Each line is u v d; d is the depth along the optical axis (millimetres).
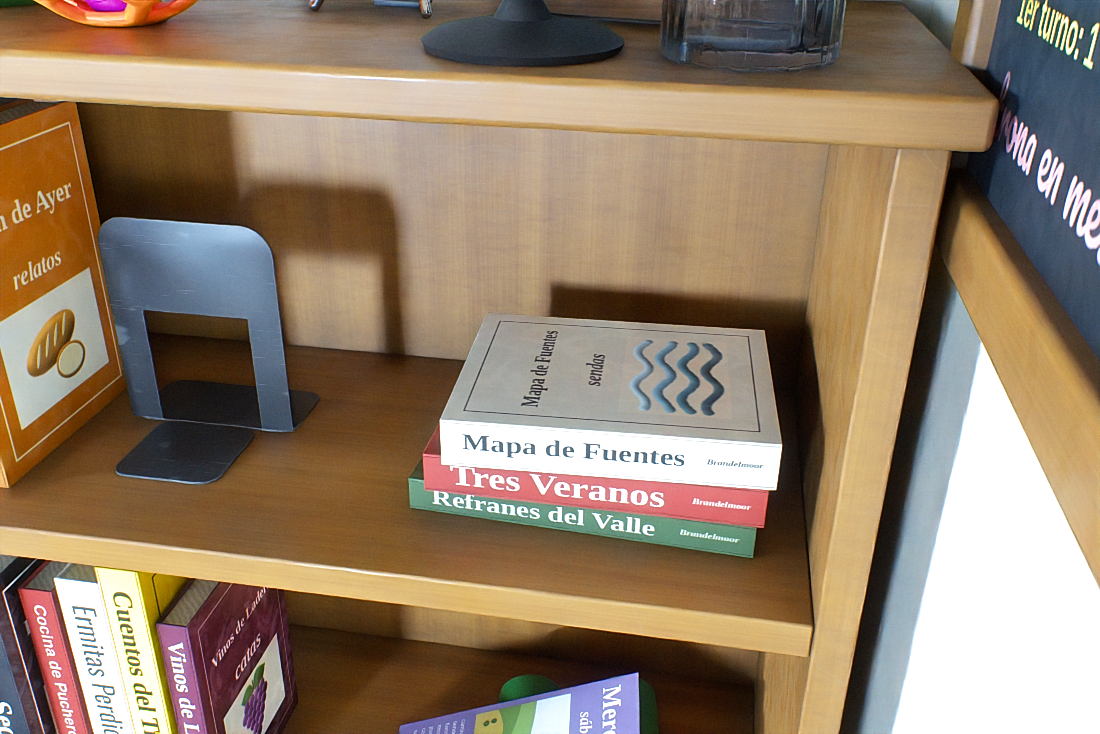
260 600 786
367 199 764
